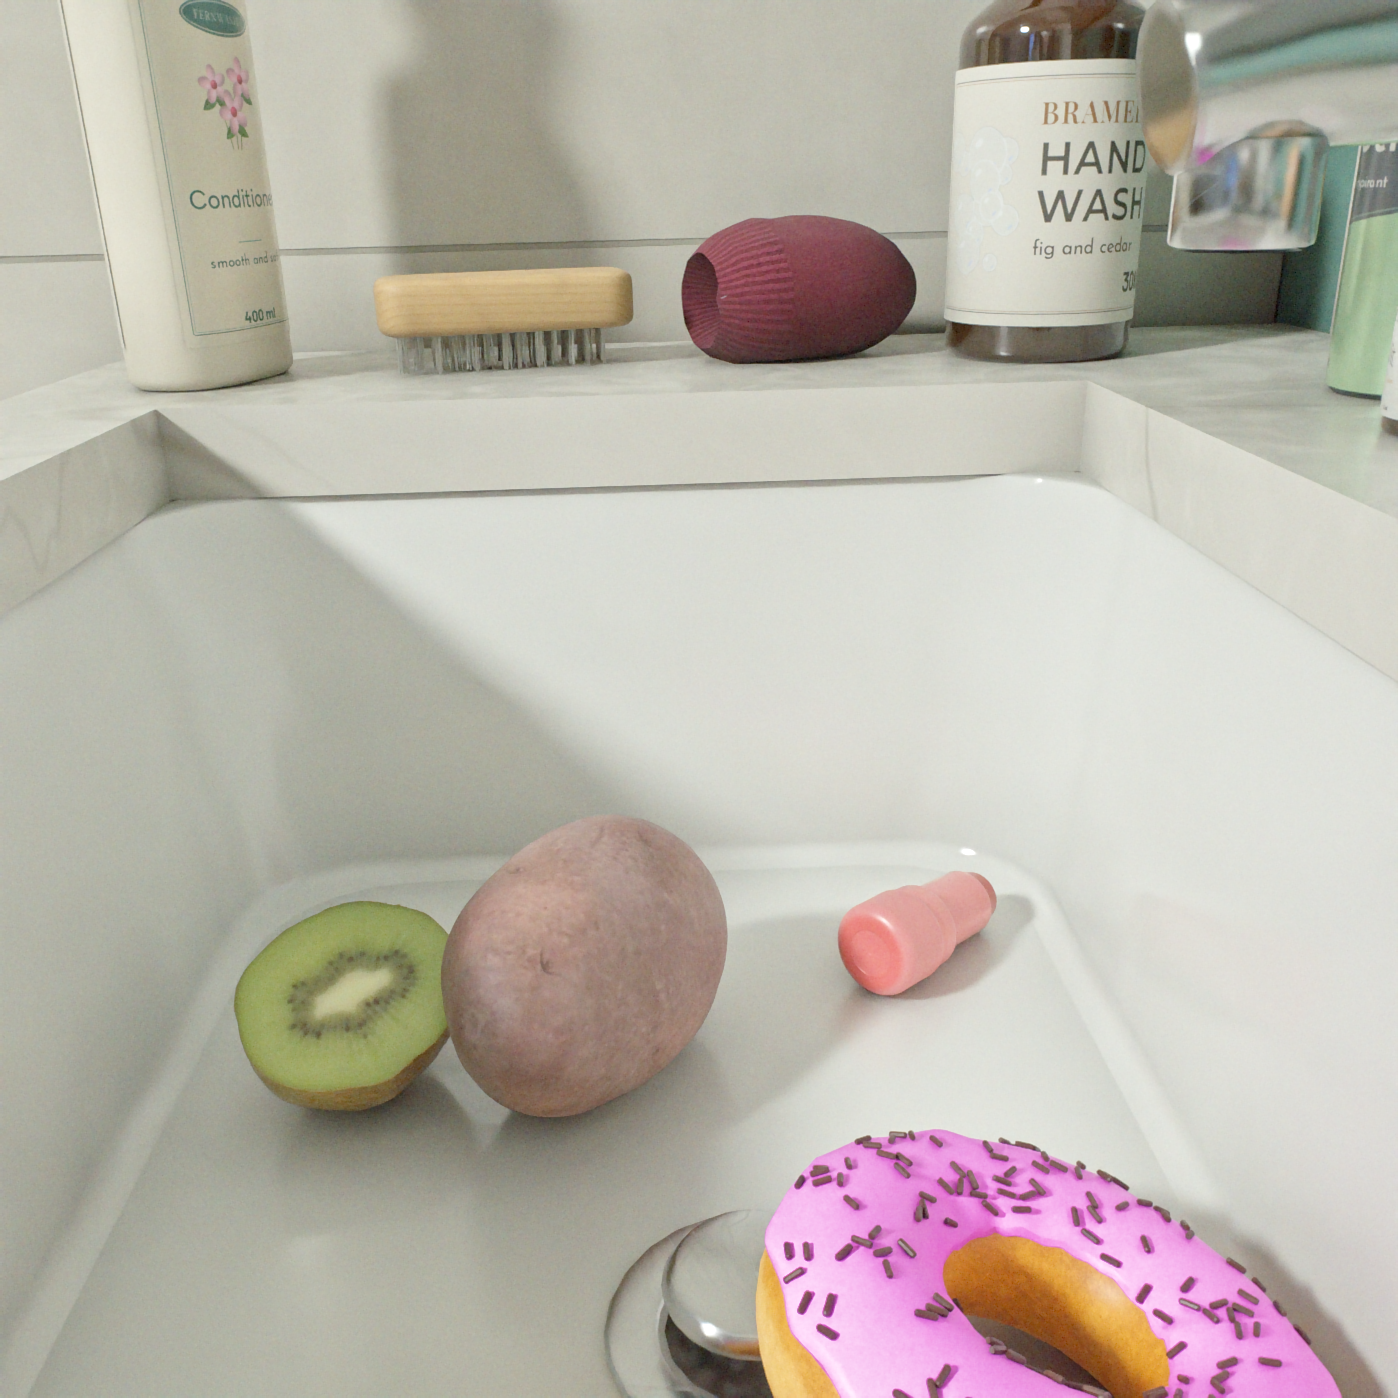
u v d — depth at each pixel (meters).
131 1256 0.299
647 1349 0.270
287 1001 0.332
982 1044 0.364
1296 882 0.286
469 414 0.422
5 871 0.304
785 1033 0.371
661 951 0.323
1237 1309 0.234
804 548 0.442
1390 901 0.253
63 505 0.350
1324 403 0.372
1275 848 0.296
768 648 0.450
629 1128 0.335
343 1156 0.328
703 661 0.450
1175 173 0.192
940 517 0.441
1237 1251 0.289
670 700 0.453
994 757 0.451
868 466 0.432
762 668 0.451
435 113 0.528
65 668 0.347
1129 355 0.478
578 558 0.440
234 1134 0.337
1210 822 0.327
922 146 0.539
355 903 0.354
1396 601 0.252
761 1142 0.329
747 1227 0.280
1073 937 0.405
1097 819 0.399
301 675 0.444
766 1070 0.356
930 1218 0.242
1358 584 0.265
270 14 0.513
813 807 0.464
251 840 0.437
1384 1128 0.248
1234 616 0.326
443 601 0.442
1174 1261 0.246
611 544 0.440
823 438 0.428
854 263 0.471
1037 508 0.432
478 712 0.452
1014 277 0.453
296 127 0.528
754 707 0.454
